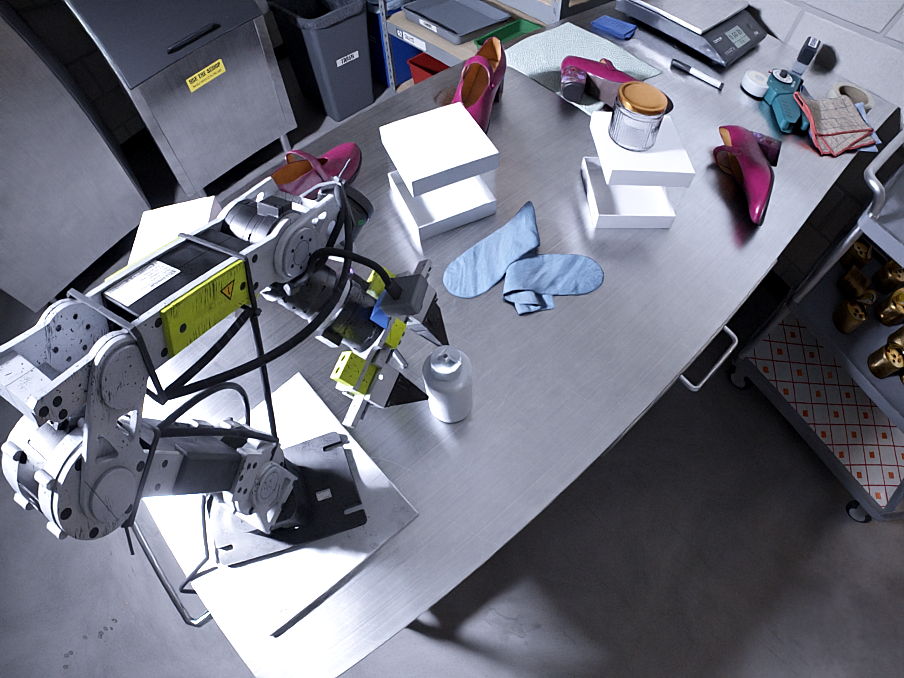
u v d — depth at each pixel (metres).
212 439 0.444
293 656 0.546
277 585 0.578
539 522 1.470
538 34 1.071
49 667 1.247
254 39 1.554
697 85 0.994
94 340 0.292
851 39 0.996
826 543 1.370
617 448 1.559
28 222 1.412
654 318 0.737
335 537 0.606
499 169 0.870
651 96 0.638
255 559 0.592
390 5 1.881
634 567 1.397
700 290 0.757
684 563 1.390
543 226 0.813
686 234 0.804
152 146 2.278
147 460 0.309
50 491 0.232
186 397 0.700
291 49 2.016
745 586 1.339
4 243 1.392
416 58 2.040
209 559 0.580
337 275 0.513
